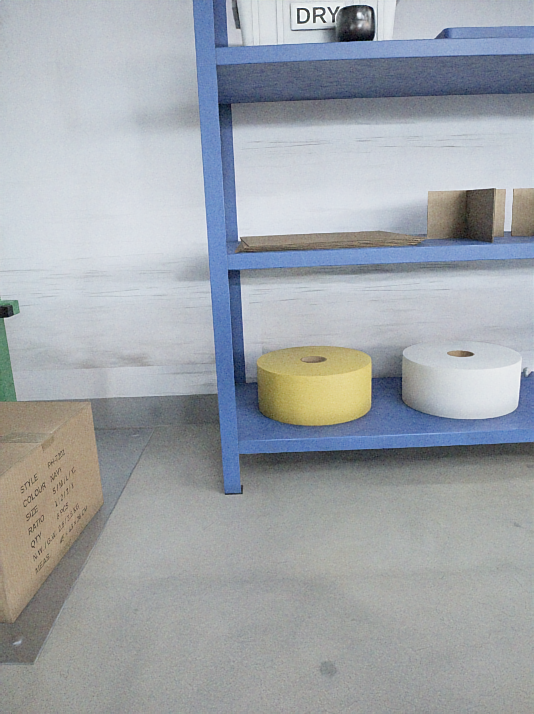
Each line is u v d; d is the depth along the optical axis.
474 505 1.292
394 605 0.983
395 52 1.144
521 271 1.735
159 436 1.770
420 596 1.002
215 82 1.157
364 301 1.760
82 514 1.243
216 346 1.298
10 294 1.758
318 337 1.789
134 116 1.626
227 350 1.300
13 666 0.876
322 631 0.930
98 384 1.831
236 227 1.687
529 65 1.240
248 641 0.915
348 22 1.149
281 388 1.439
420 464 1.507
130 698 0.812
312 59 1.149
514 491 1.344
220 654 0.890
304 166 1.660
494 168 1.658
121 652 0.900
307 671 0.849
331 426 1.423
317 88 1.433
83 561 1.137
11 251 1.724
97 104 1.618
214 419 1.854
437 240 1.406
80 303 1.765
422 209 1.689
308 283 1.747
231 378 1.317
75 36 1.571
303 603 0.999
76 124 1.631
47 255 1.727
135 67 1.592
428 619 0.945
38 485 1.056
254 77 1.279
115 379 1.827
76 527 1.212
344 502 1.334
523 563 1.076
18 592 0.982
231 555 1.148
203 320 1.777
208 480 1.471
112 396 1.841
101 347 1.800
